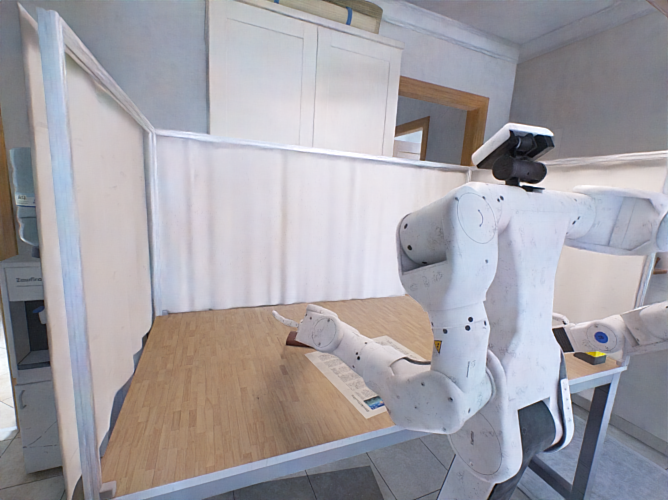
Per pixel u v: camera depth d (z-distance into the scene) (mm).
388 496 1421
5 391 1955
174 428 693
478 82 2441
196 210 1293
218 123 1347
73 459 545
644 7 1810
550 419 646
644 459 1722
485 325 472
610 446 1803
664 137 1761
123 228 882
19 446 1563
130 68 1580
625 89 1917
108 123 738
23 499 1308
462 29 2220
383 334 1242
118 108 827
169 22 1607
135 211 1015
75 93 532
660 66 1771
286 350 1068
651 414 1832
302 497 1391
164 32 1607
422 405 492
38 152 431
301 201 1459
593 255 1227
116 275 777
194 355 999
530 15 2051
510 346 594
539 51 2374
